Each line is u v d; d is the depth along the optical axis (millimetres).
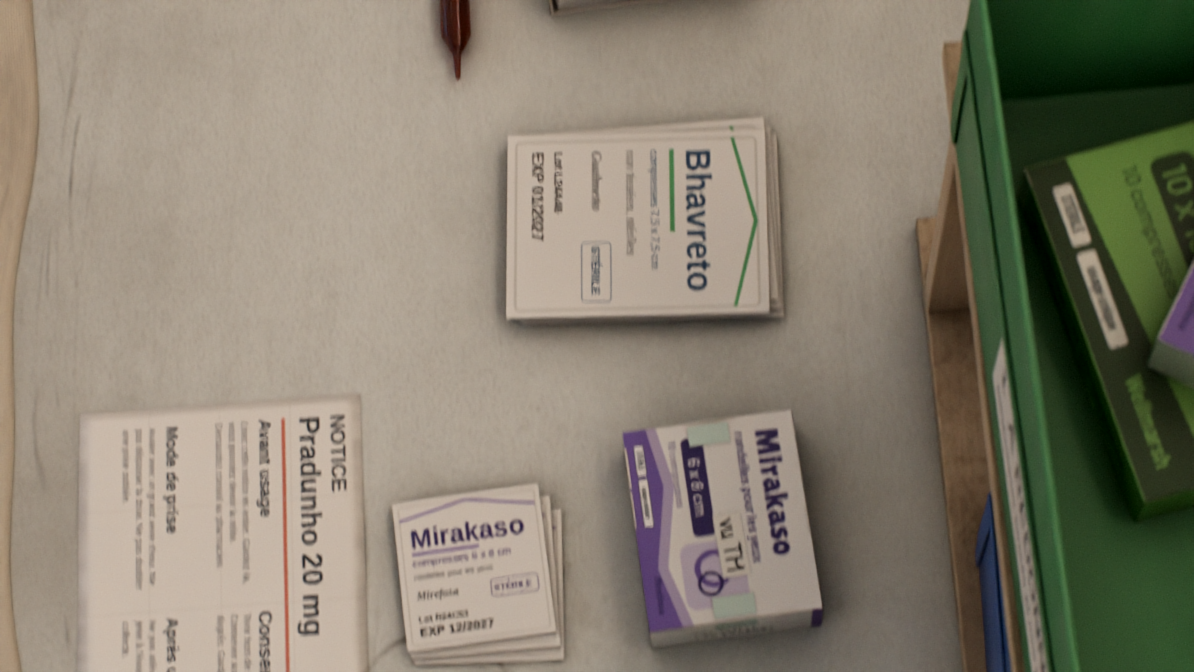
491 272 1233
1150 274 978
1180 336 938
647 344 1217
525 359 1218
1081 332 974
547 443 1204
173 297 1238
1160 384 964
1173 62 1010
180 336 1231
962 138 1002
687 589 1147
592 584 1181
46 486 1211
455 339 1223
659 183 1231
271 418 1215
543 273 1219
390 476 1203
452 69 1269
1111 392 964
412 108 1263
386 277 1235
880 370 1207
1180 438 957
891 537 1181
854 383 1206
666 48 1267
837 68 1258
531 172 1236
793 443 1166
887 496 1187
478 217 1243
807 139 1247
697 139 1237
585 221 1226
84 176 1261
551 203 1230
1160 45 995
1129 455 956
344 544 1193
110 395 1224
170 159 1262
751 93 1256
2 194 1260
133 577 1194
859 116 1249
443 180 1250
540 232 1226
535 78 1265
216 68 1276
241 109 1268
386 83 1269
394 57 1273
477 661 1170
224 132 1265
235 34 1282
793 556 1149
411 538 1185
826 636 1167
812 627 1169
